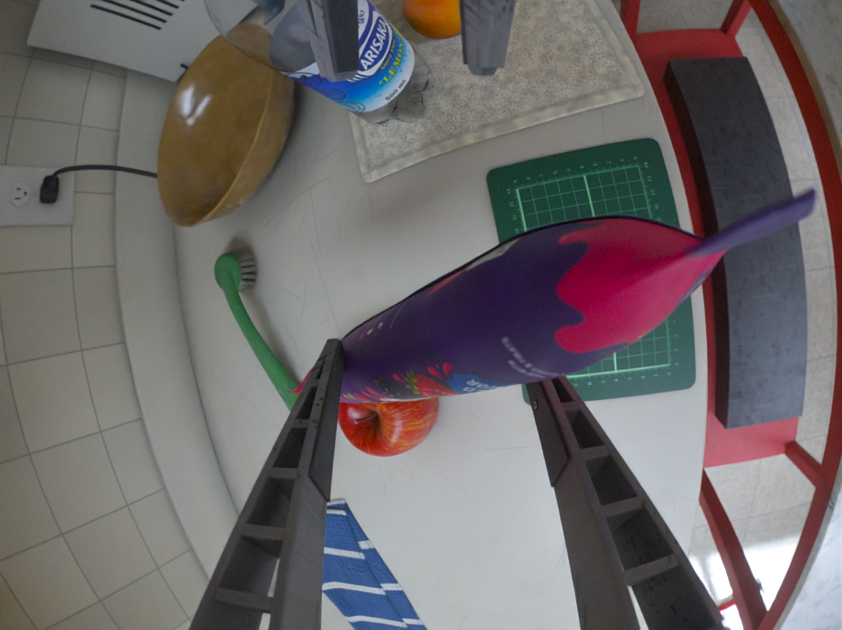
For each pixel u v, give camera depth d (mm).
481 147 246
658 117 188
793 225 511
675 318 203
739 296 602
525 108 224
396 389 96
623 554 67
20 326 229
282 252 342
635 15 566
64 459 256
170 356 421
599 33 189
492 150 243
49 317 267
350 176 297
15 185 211
